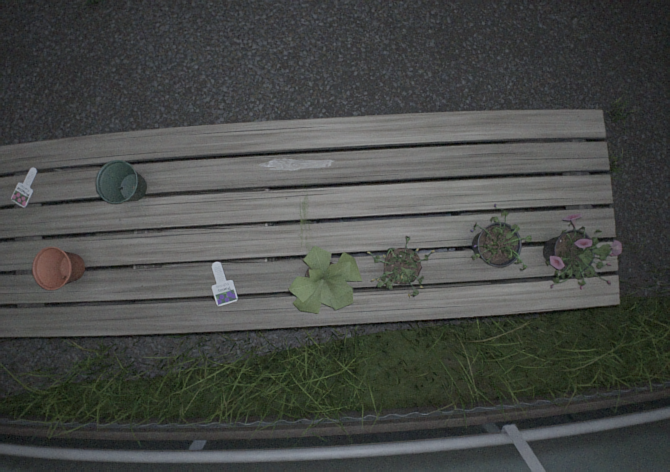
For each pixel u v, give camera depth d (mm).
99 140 1013
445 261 1006
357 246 1007
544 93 1834
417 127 1018
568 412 1632
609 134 1829
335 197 1011
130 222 1006
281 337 1788
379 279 934
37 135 1816
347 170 1013
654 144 1829
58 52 1832
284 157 1014
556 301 1004
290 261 1004
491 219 922
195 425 1683
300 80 1830
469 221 1010
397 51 1837
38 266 925
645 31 1851
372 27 1841
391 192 1012
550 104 1832
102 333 996
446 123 1019
